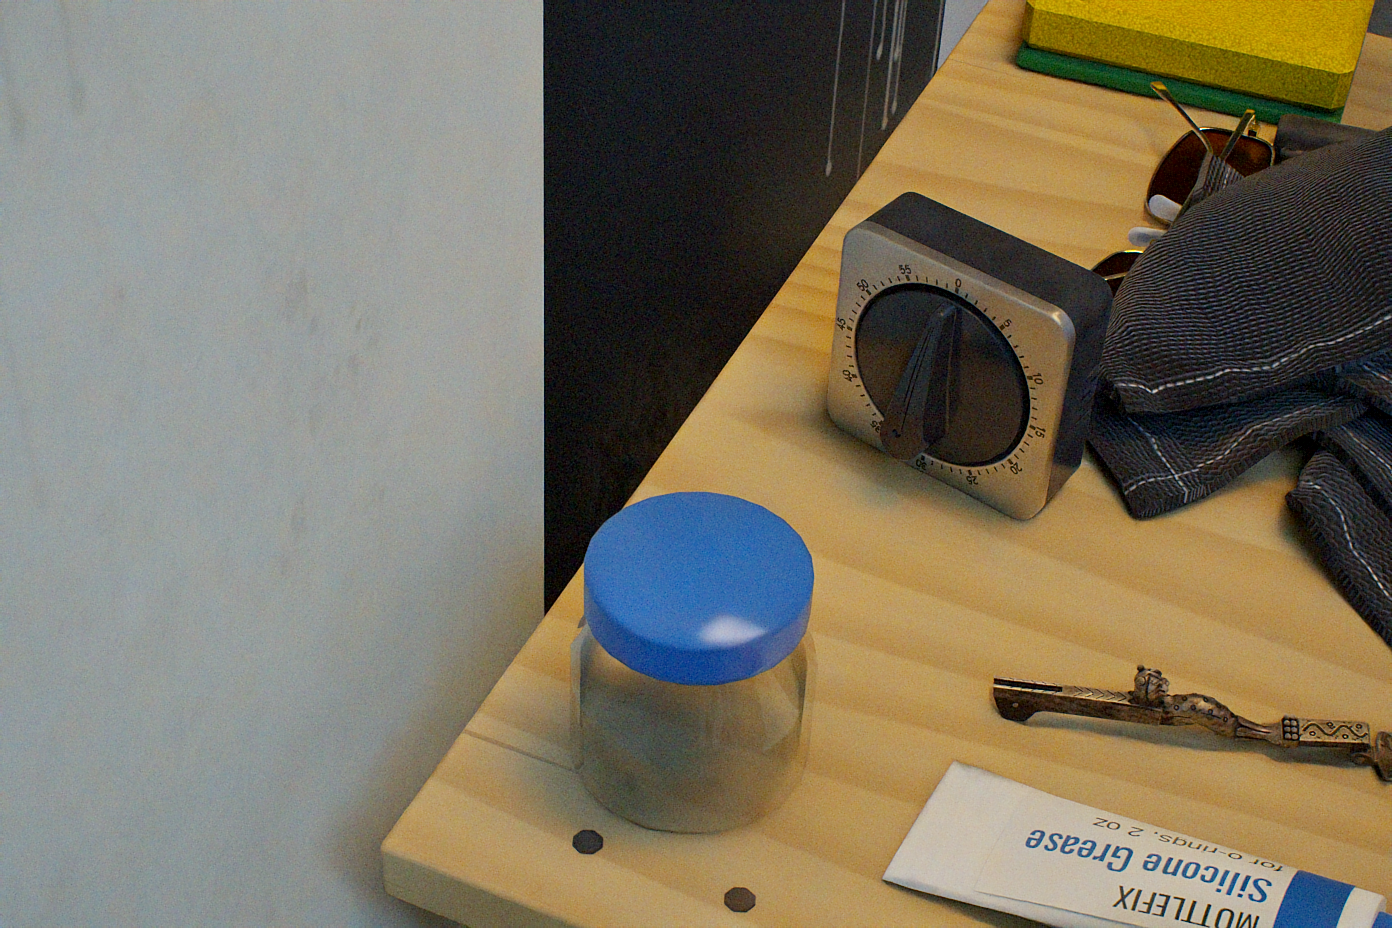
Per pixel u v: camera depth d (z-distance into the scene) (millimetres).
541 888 558
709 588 544
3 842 475
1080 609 638
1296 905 528
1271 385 668
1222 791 590
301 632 577
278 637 566
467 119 577
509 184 613
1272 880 535
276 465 538
